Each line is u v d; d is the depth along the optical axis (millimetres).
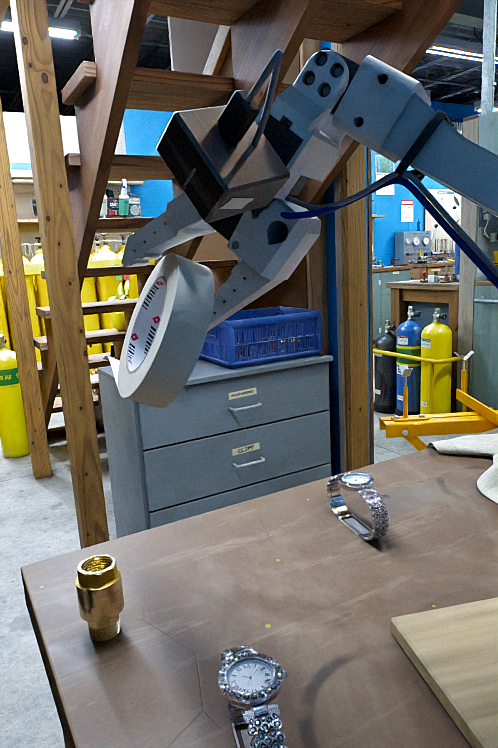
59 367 1888
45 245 1779
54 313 1820
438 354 3437
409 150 263
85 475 1947
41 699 1506
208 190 237
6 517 2614
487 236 3337
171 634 386
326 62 270
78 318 1852
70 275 1818
